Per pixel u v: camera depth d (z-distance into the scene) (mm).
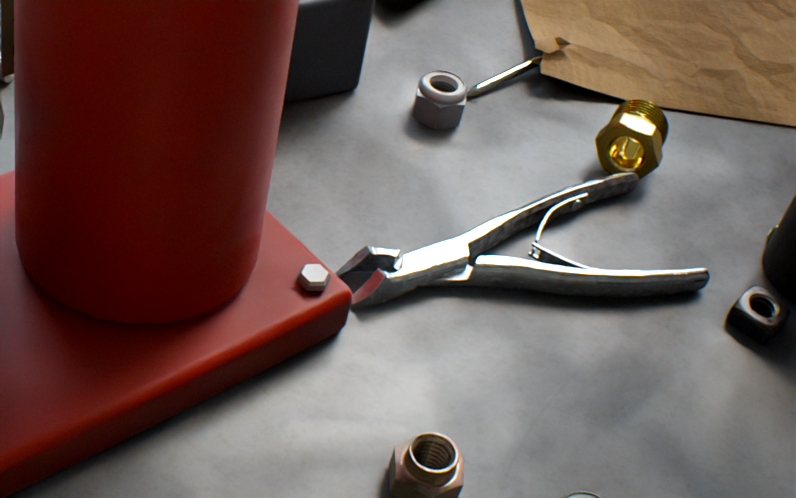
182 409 348
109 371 339
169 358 344
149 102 300
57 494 327
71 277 344
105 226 327
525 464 340
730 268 406
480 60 495
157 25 287
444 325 382
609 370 369
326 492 331
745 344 378
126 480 332
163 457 339
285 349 362
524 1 524
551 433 349
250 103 311
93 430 327
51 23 299
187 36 289
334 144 449
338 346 373
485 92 479
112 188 319
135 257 332
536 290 393
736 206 432
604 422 352
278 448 343
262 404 355
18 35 319
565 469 339
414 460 323
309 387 360
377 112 465
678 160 452
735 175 446
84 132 311
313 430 348
